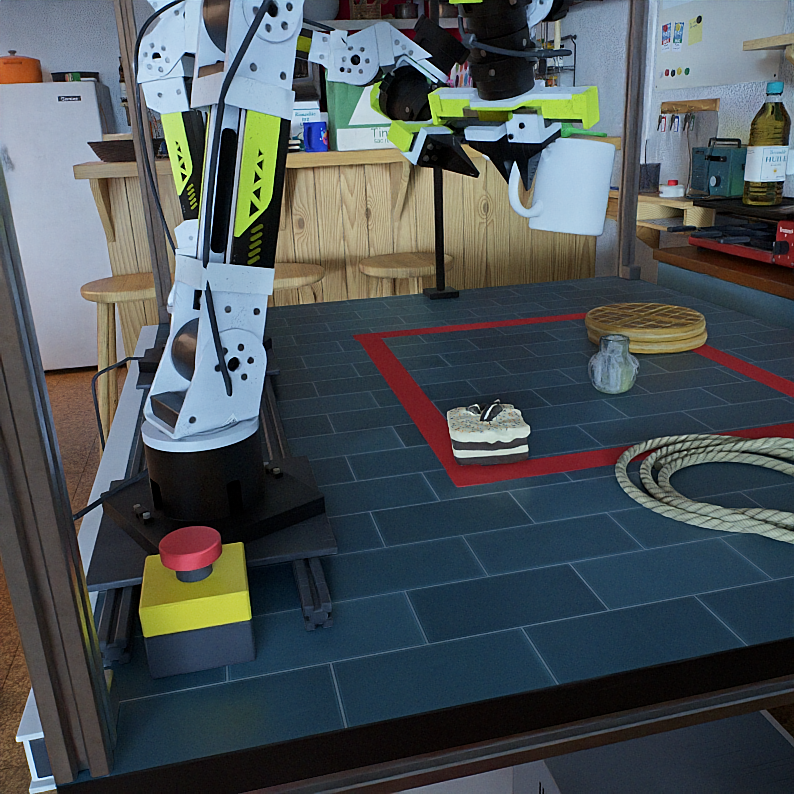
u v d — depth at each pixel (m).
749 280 1.712
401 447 0.851
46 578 0.395
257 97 0.572
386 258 2.686
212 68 0.580
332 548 0.604
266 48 0.573
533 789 1.035
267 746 0.450
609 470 0.774
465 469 0.790
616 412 0.923
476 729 0.482
